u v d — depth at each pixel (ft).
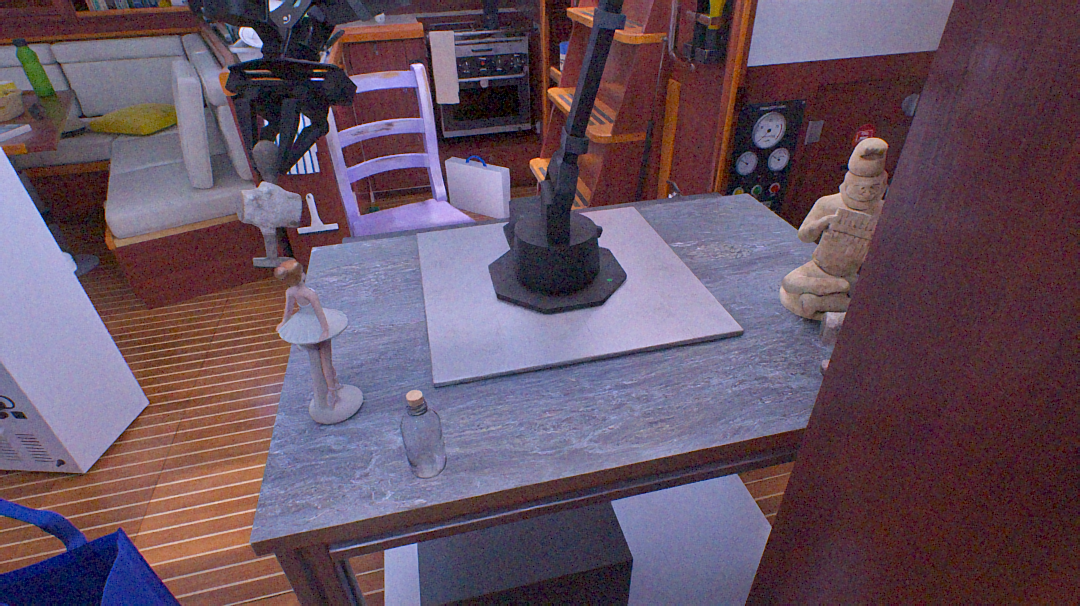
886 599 1.404
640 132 5.598
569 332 2.519
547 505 2.021
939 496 1.198
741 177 5.034
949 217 1.073
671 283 2.833
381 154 10.422
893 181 1.185
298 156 2.031
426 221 6.659
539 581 3.151
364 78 6.272
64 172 9.770
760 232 3.321
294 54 2.008
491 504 1.892
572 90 7.022
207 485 5.461
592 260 2.761
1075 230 0.870
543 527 3.428
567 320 2.595
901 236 1.187
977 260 1.032
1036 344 0.953
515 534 3.394
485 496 1.862
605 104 6.458
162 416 6.253
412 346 2.509
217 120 7.672
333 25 2.194
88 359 5.560
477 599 3.104
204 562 4.797
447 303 2.735
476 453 1.995
